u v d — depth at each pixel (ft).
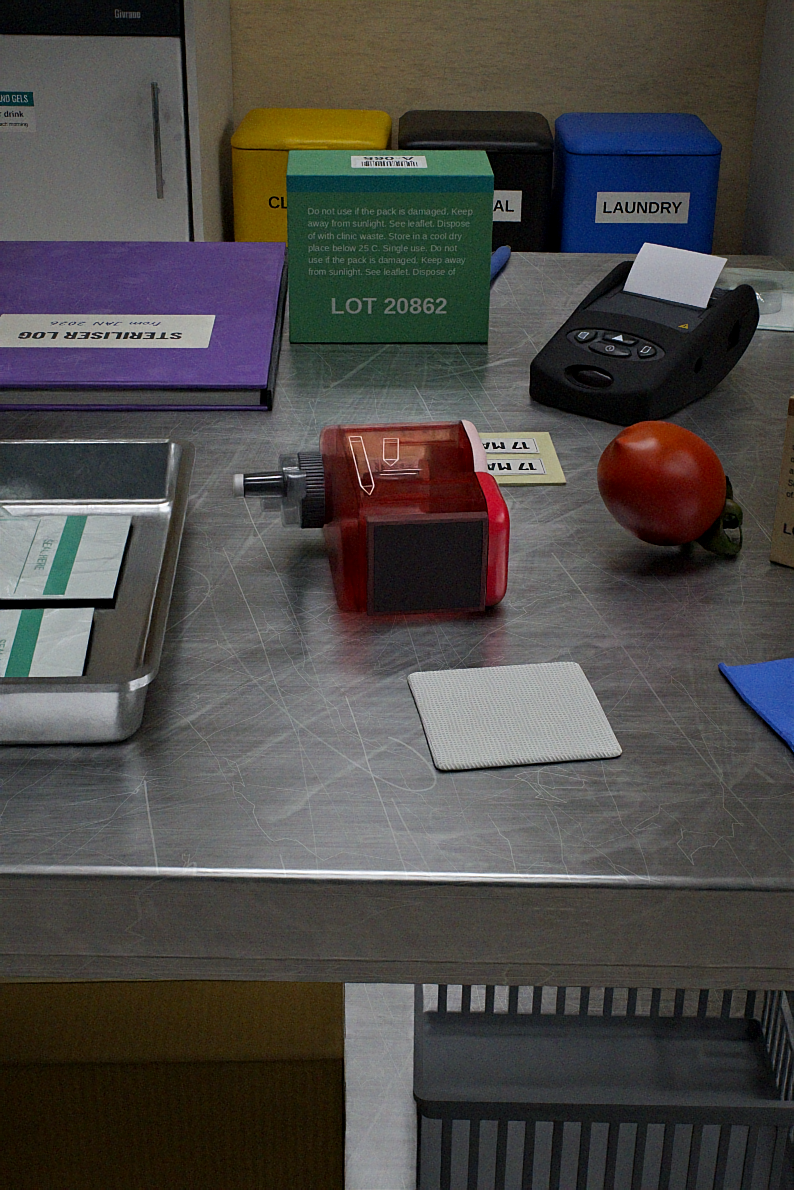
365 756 2.195
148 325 3.565
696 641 2.478
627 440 2.611
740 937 1.999
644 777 2.157
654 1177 4.401
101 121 9.894
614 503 2.643
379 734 2.243
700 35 11.475
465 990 4.833
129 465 2.849
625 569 2.686
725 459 3.092
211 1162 4.195
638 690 2.351
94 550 2.695
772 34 11.132
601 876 1.973
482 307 3.616
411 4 11.414
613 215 10.863
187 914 1.997
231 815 2.074
